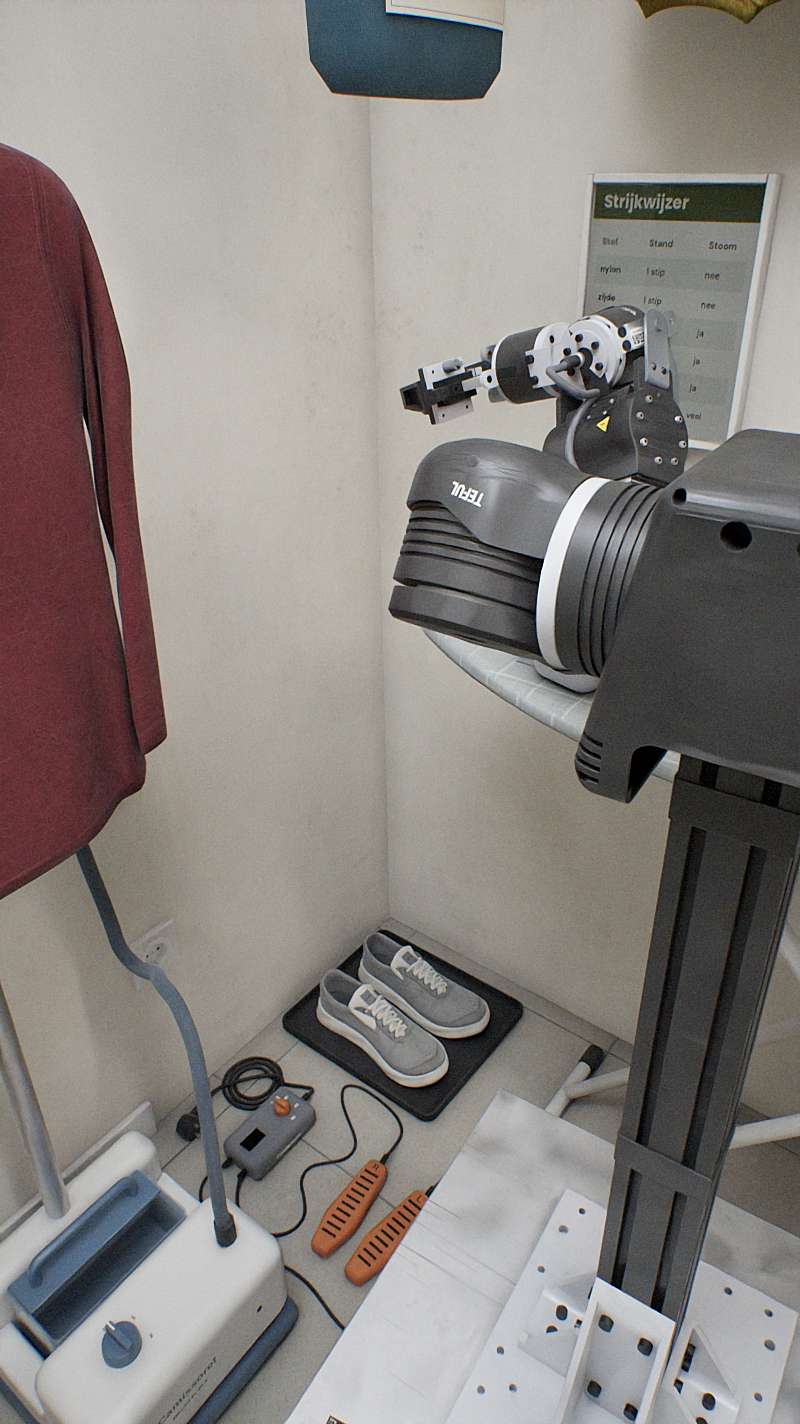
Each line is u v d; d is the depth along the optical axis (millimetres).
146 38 978
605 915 1584
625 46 1035
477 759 1620
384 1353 810
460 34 738
